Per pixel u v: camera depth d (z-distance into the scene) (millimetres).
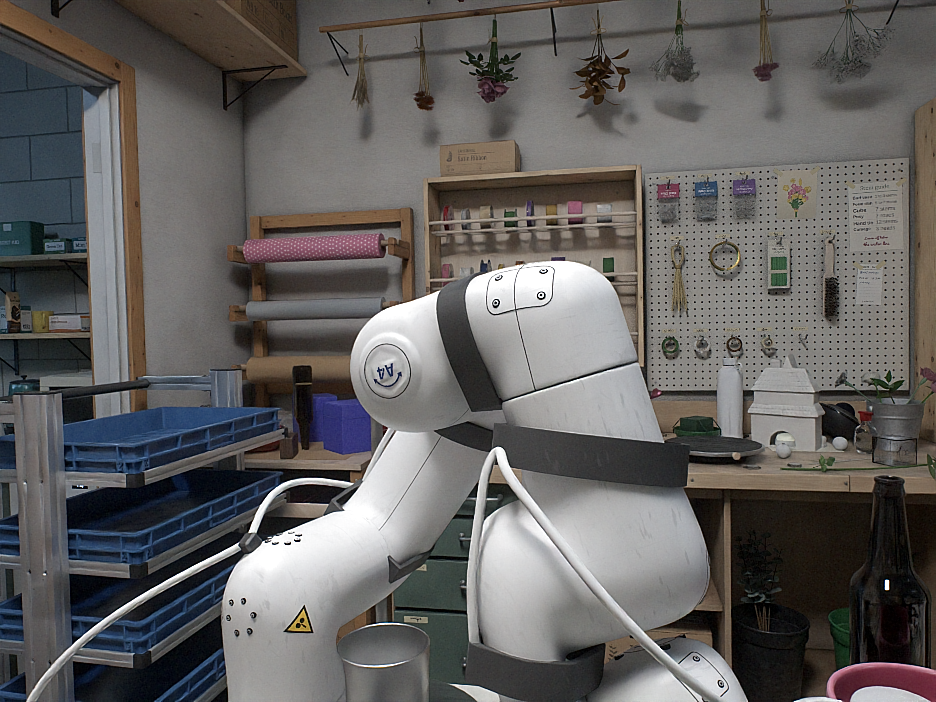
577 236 2608
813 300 2440
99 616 1601
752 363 2487
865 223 2397
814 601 2492
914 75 2383
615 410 345
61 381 2625
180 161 2443
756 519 2519
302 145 2826
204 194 2586
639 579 334
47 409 1376
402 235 2691
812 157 2456
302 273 2847
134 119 2184
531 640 334
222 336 2694
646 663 354
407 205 2750
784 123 2469
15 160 3092
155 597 1707
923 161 2301
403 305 402
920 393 2348
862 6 2406
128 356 2162
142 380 2062
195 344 2517
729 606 1949
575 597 334
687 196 2508
